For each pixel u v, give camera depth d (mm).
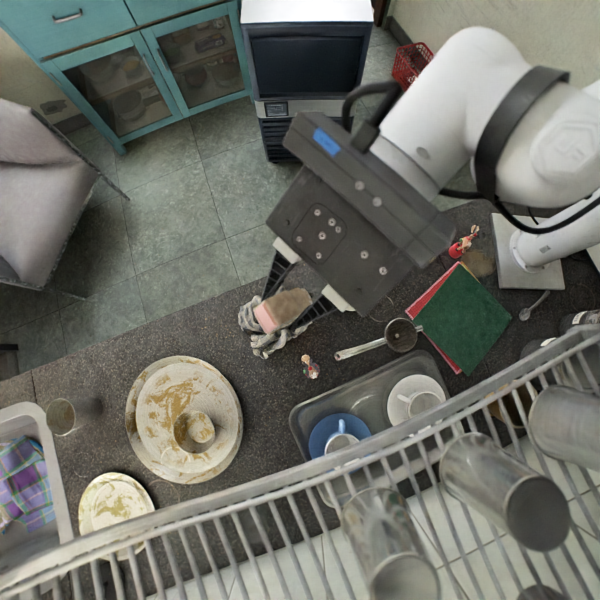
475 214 709
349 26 817
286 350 642
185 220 1592
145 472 582
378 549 171
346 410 613
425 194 218
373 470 585
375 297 253
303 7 834
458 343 634
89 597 526
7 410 605
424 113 189
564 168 156
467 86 172
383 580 158
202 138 1710
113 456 588
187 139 1711
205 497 245
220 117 1744
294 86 1060
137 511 562
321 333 649
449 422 224
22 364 1421
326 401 617
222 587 224
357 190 173
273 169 1655
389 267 241
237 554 546
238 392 623
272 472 586
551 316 652
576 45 985
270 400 619
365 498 230
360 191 172
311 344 644
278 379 629
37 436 775
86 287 1515
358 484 578
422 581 158
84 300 1495
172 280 1521
